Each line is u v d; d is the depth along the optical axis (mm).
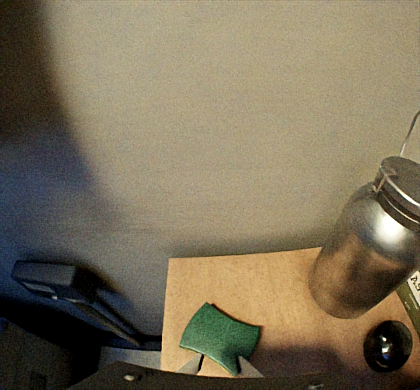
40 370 513
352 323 248
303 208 322
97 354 881
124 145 240
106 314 688
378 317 245
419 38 134
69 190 283
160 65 182
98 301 593
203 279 326
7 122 200
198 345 229
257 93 204
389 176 152
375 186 176
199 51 175
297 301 287
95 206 307
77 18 140
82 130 222
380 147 244
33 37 141
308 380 64
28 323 950
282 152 253
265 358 232
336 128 229
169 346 250
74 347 893
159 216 325
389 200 156
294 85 197
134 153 248
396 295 263
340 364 209
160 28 158
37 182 270
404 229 149
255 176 278
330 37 159
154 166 263
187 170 269
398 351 169
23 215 319
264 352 239
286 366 221
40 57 158
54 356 622
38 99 189
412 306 226
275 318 272
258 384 65
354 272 196
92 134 227
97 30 152
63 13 132
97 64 175
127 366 72
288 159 260
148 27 156
